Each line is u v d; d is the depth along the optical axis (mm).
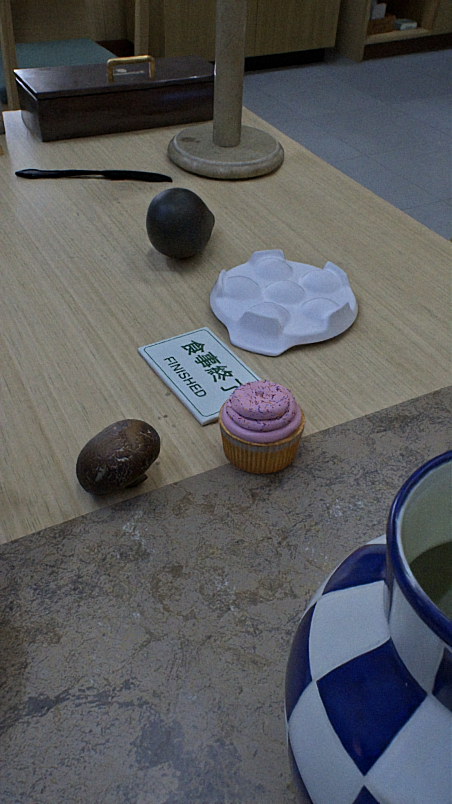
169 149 922
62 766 351
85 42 2291
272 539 459
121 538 454
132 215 807
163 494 484
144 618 412
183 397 560
